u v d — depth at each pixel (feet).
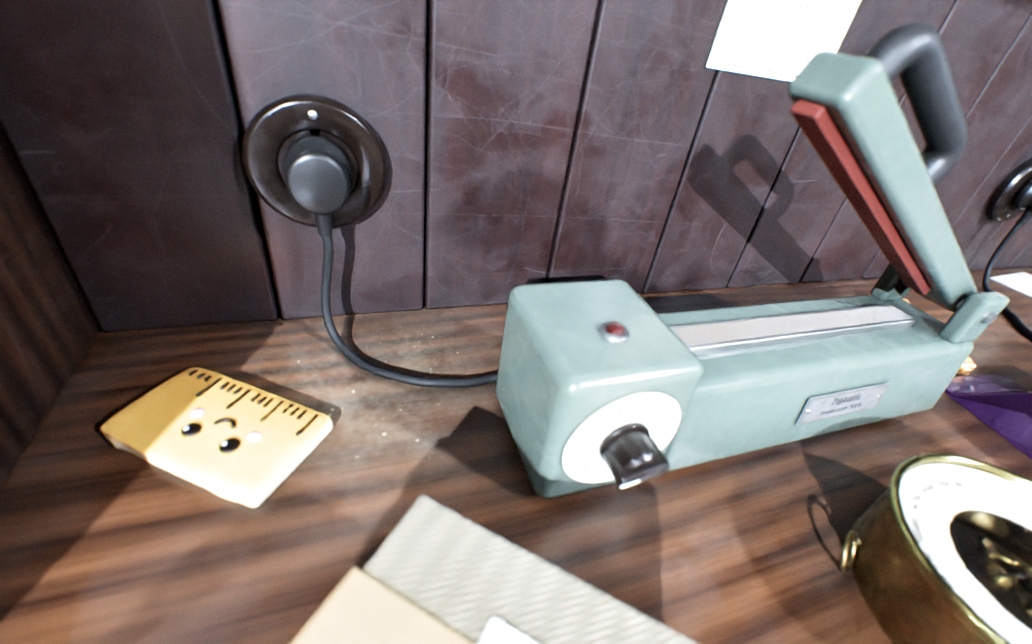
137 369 0.932
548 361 0.689
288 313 1.116
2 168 0.757
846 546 0.759
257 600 0.628
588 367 0.666
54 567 0.626
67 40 0.721
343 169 0.847
